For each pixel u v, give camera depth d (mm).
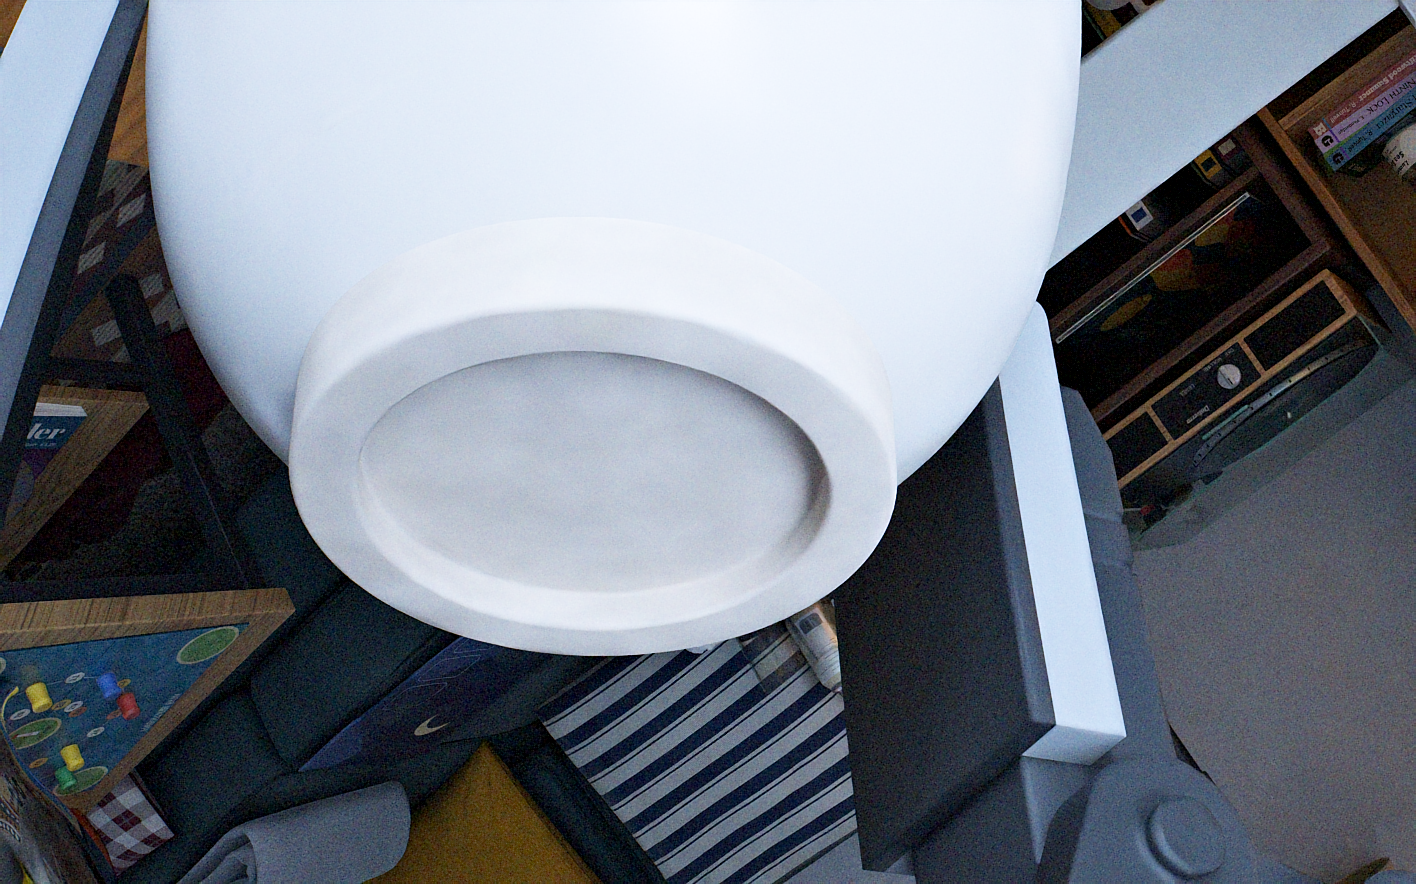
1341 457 2519
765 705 2247
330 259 72
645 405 80
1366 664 2488
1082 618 105
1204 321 2542
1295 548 2520
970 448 111
